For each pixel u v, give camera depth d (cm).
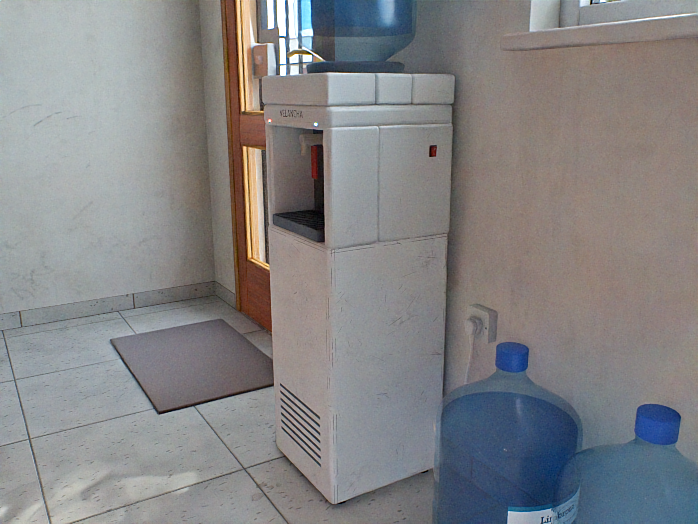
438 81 137.3
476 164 142.2
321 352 140.9
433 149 139.5
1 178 250.5
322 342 139.9
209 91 278.7
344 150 128.9
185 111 281.8
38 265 264.0
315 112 128.9
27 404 199.4
